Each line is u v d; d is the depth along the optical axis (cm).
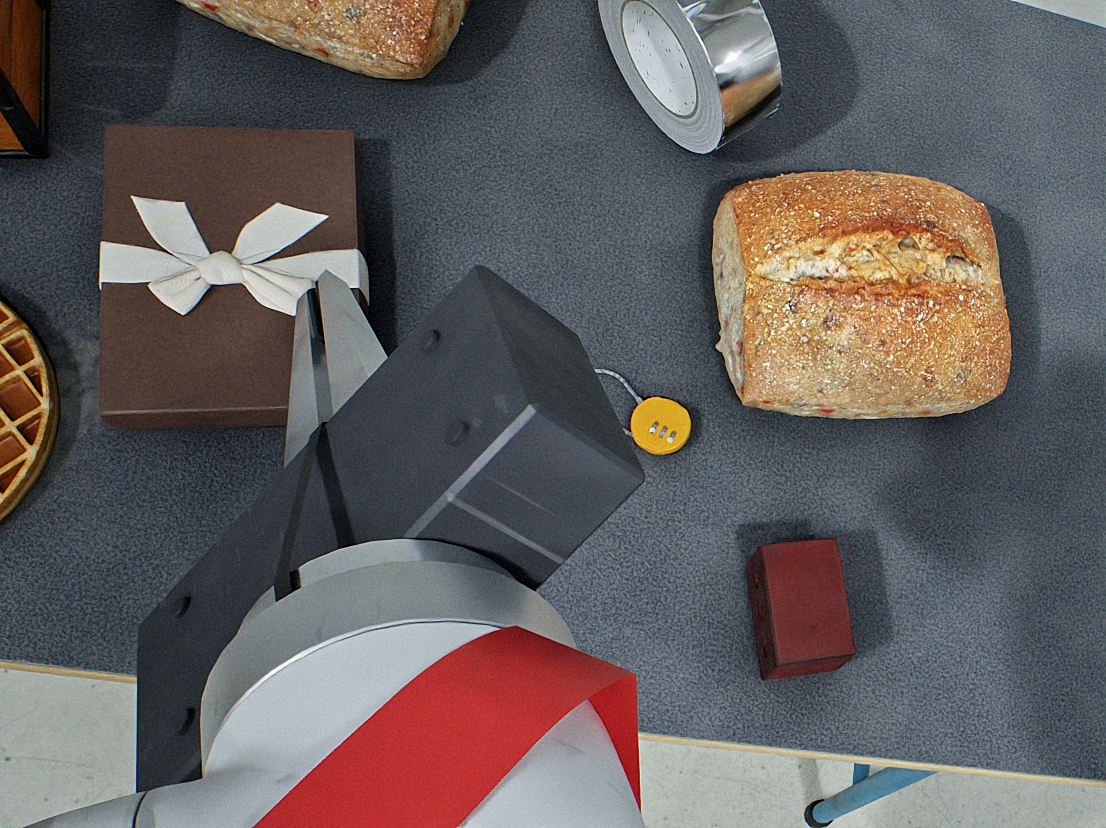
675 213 85.8
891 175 84.0
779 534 81.8
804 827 151.8
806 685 79.5
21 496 67.5
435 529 26.9
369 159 79.9
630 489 28.7
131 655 67.7
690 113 82.4
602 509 28.7
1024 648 85.1
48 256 72.0
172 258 71.6
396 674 22.6
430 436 28.2
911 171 92.9
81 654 66.9
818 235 78.1
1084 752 84.4
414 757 21.0
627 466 28.4
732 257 79.6
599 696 25.4
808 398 79.7
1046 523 88.3
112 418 68.9
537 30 86.3
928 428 87.4
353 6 75.1
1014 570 86.5
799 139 90.6
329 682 22.4
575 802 21.4
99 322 71.9
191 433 71.9
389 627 23.5
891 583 83.3
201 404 70.1
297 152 75.9
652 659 76.9
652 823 146.2
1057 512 88.8
